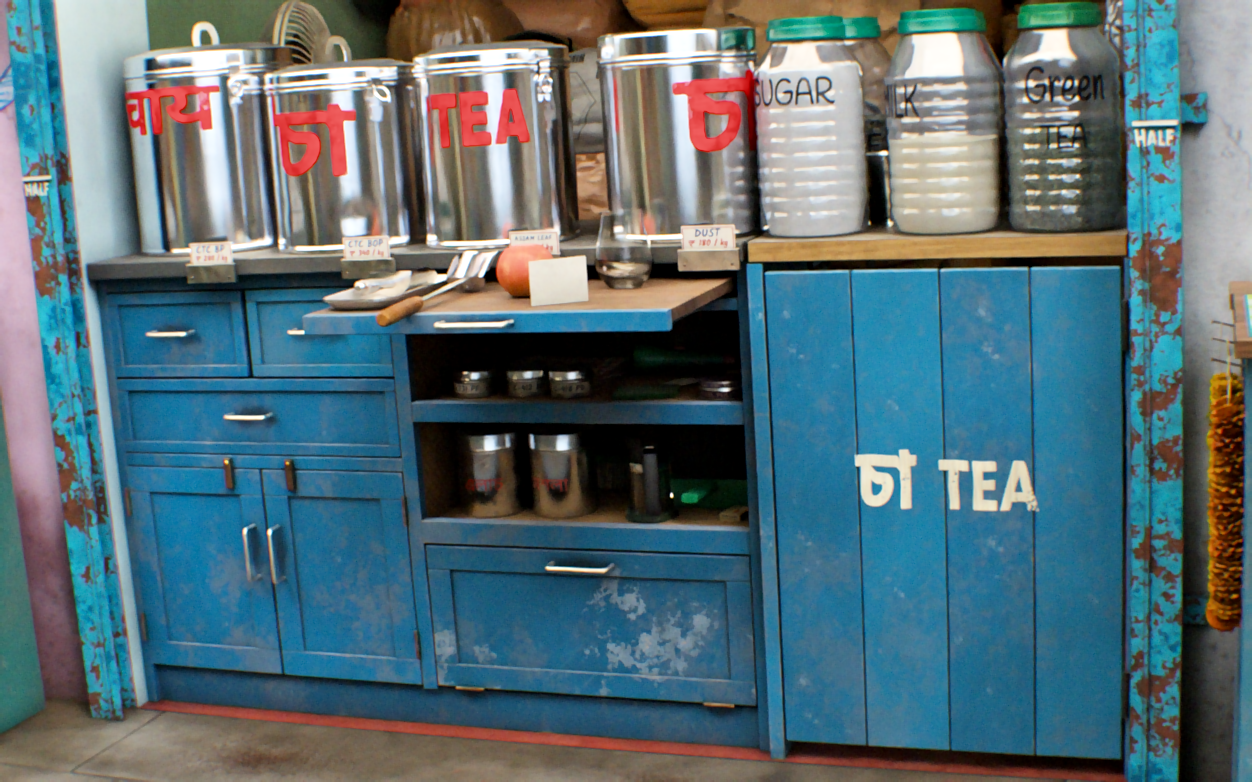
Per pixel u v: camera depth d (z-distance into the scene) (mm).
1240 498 1874
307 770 2676
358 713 2890
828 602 2535
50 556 2991
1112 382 2334
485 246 2603
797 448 2503
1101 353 2331
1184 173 2241
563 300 2339
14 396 2948
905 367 2427
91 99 2861
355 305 2398
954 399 2412
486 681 2781
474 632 2776
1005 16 4263
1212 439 2160
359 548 2815
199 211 2821
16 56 2732
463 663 2794
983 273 2364
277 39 3323
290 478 2817
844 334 2446
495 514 2805
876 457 2466
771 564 2550
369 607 2832
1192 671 2368
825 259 2434
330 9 4228
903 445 2450
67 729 2902
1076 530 2391
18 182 2857
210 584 2930
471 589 2761
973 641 2473
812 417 2486
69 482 2863
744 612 2608
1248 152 2207
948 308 2390
